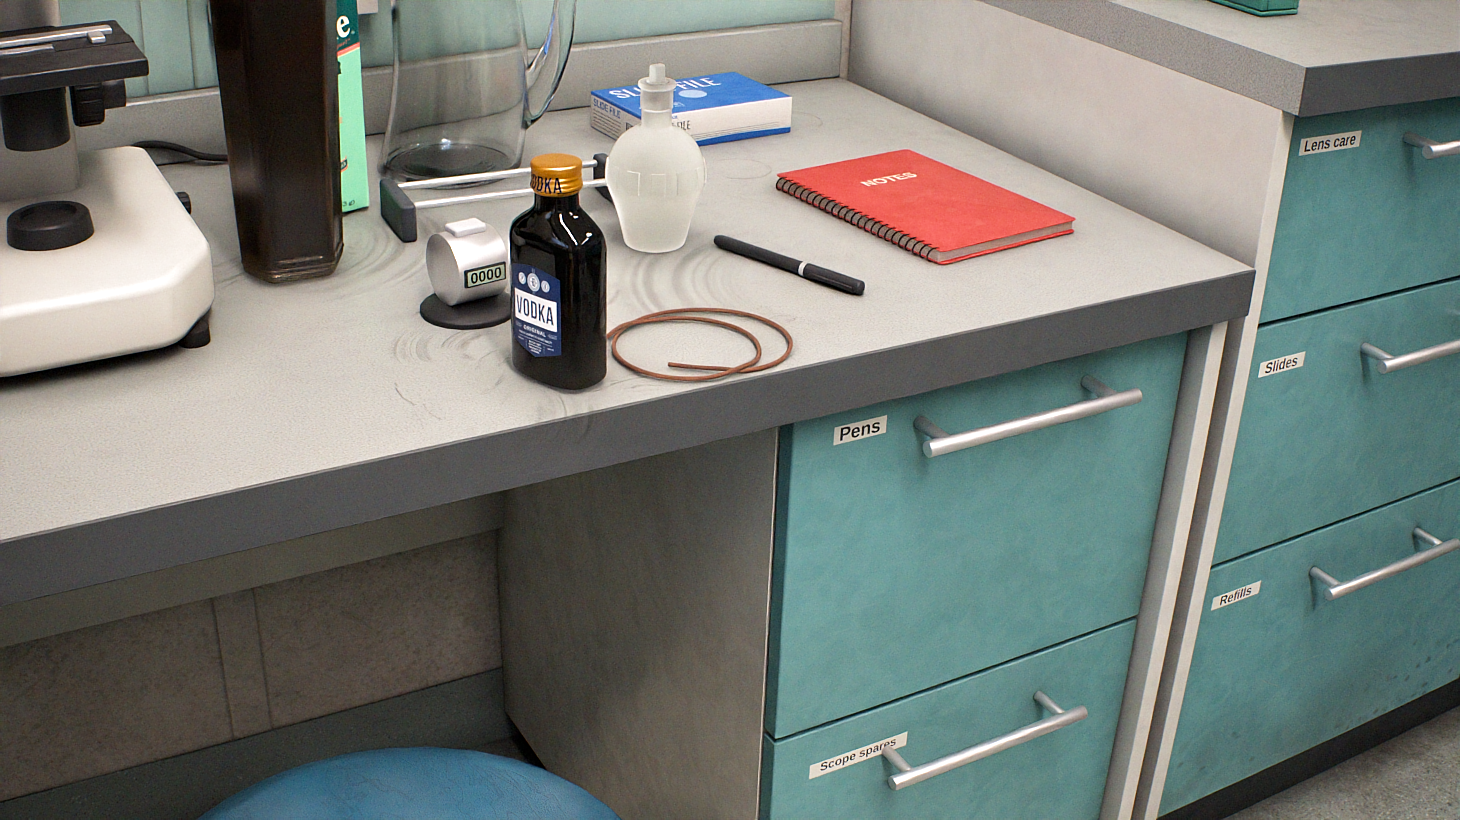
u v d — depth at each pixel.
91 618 1.496
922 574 1.235
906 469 1.179
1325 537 1.505
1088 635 1.377
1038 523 1.279
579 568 1.525
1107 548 1.338
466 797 1.001
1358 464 1.483
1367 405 1.451
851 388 1.065
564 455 0.971
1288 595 1.513
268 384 0.989
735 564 1.227
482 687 1.805
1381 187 1.331
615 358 1.039
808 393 1.048
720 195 1.333
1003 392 1.197
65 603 1.475
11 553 0.816
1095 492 1.299
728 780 1.319
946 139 1.501
